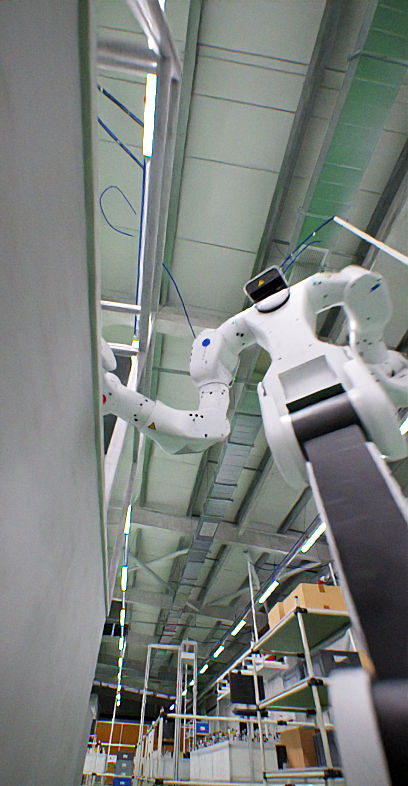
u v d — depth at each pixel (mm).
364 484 459
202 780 5258
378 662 316
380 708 286
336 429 557
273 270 981
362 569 382
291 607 2701
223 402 881
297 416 613
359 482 465
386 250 2092
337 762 1930
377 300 828
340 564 399
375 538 399
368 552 392
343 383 616
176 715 3440
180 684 9397
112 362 734
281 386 701
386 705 286
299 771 2127
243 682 4690
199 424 779
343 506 451
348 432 541
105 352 713
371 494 443
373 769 258
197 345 960
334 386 629
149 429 758
